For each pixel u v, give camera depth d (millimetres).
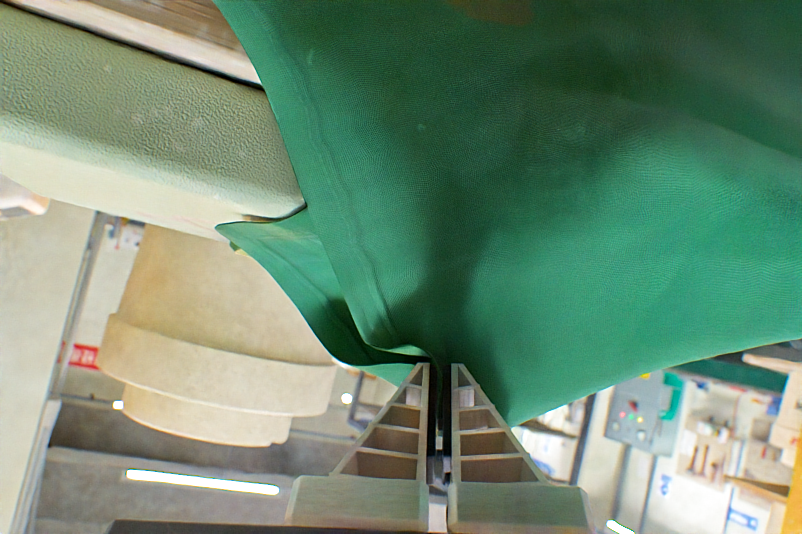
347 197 158
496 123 145
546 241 165
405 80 141
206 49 144
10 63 140
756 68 93
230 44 145
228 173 155
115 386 8211
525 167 152
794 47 81
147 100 149
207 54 146
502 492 127
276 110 151
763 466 6613
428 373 175
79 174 173
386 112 148
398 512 124
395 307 179
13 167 203
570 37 118
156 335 485
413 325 183
